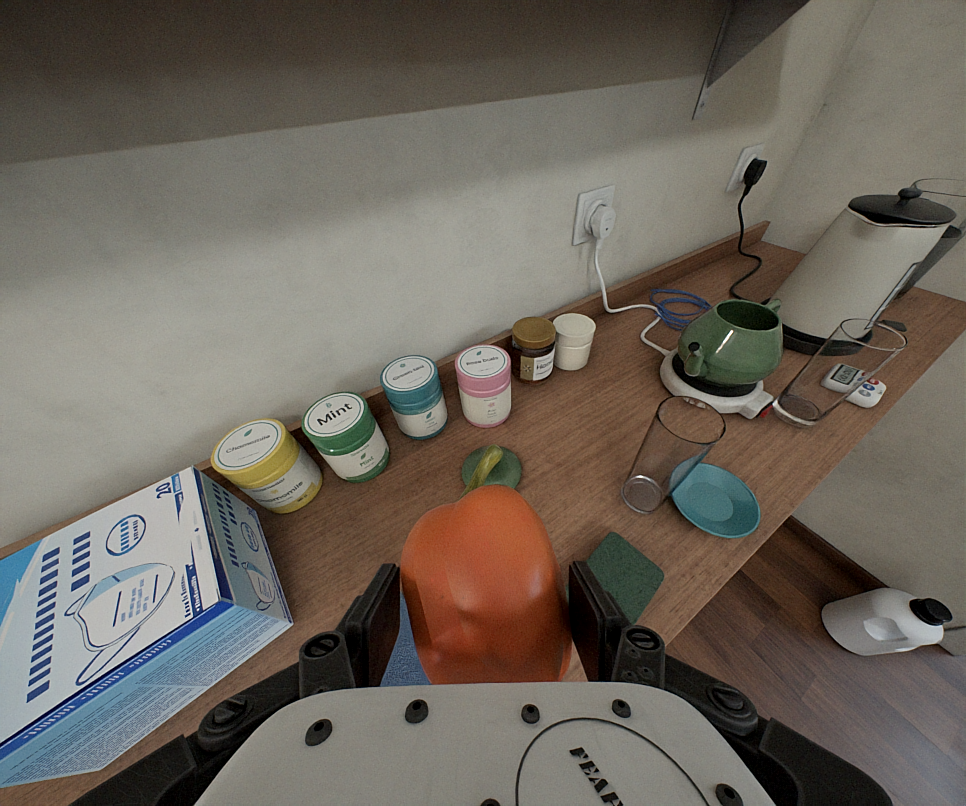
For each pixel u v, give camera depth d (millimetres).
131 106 245
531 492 431
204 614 253
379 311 453
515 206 471
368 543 395
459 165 396
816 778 68
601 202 533
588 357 586
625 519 402
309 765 57
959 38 581
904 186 697
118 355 328
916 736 873
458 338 563
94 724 244
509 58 358
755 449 461
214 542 296
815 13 563
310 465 425
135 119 249
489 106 375
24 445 330
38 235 257
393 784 53
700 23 457
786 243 899
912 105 648
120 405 354
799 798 65
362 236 384
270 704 83
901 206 468
